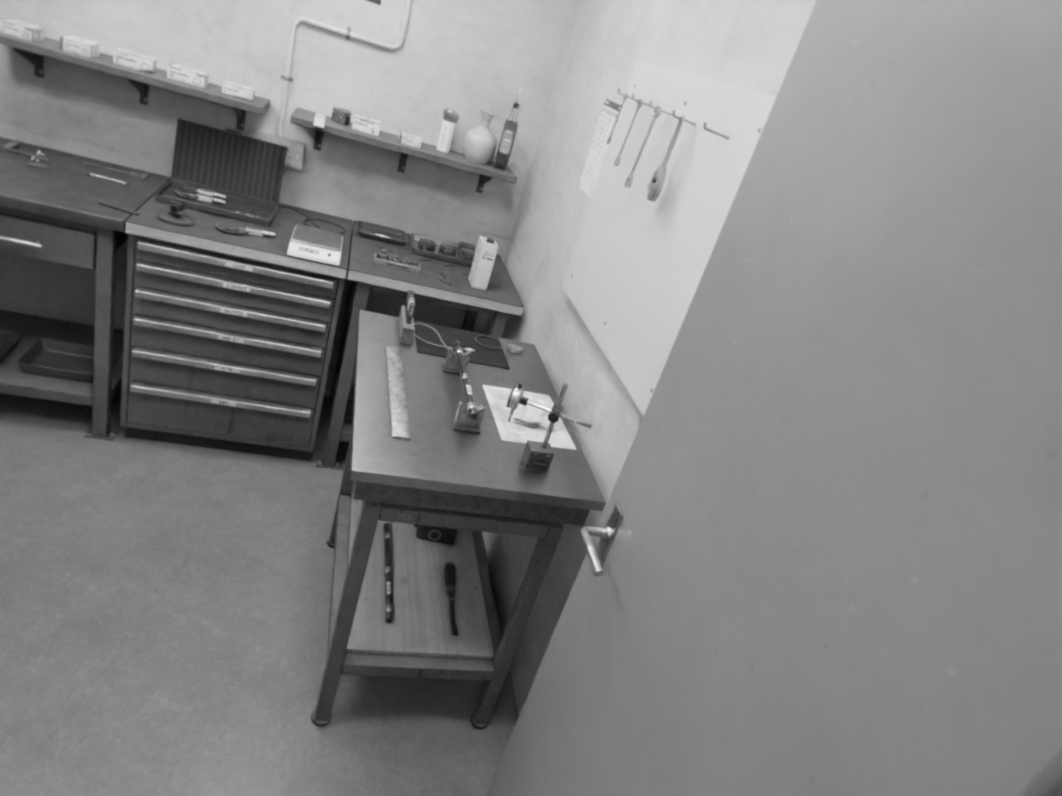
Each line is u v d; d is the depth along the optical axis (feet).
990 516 2.015
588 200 7.724
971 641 2.001
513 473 5.526
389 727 6.619
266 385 9.050
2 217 7.531
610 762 3.935
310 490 9.299
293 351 8.781
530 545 7.674
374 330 7.097
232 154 9.201
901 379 2.423
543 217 9.298
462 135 9.945
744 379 3.348
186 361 8.573
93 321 10.190
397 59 9.318
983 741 1.915
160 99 9.008
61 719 5.800
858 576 2.447
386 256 8.856
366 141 9.004
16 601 6.617
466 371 6.369
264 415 9.250
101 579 7.112
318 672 6.913
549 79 9.810
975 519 2.059
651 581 3.861
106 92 8.856
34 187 7.737
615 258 6.463
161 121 9.130
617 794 3.793
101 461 8.608
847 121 2.959
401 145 9.164
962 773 1.956
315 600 7.695
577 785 4.286
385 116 9.627
